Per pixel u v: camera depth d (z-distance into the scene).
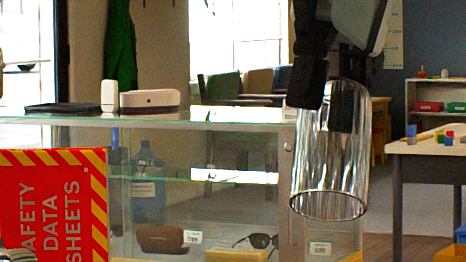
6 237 2.339
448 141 4.676
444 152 4.642
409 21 11.599
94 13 7.754
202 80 8.916
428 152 4.672
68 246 2.335
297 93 1.018
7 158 2.328
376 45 1.077
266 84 9.770
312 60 1.018
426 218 7.859
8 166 2.329
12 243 2.339
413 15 11.575
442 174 4.688
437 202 8.505
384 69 11.757
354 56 1.084
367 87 1.090
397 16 11.651
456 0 11.360
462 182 4.652
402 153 4.724
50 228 2.334
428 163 4.713
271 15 10.256
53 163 2.325
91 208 2.328
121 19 7.780
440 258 4.838
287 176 3.566
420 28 11.552
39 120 3.939
